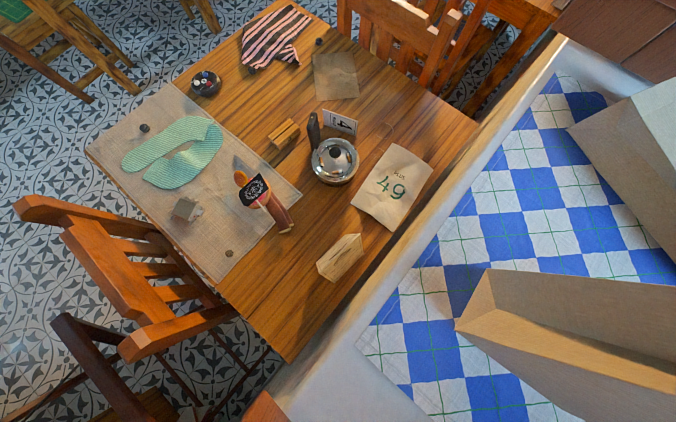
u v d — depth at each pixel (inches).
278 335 22.51
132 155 27.28
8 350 47.84
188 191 26.33
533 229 12.62
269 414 9.23
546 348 6.98
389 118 29.24
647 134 11.15
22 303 50.27
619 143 12.67
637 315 5.81
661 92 11.26
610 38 14.72
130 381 46.55
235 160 27.07
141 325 18.73
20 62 67.77
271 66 31.29
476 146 24.77
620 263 12.17
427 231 12.59
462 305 11.55
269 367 47.41
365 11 30.97
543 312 8.40
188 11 70.43
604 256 12.26
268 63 31.35
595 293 6.71
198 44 70.16
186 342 48.51
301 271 24.14
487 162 13.74
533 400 10.49
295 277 23.97
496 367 10.83
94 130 61.90
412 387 10.59
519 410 10.38
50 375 46.71
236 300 23.33
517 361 8.59
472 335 9.91
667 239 12.08
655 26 13.27
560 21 15.59
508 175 13.47
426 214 21.39
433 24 49.49
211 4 74.67
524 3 35.36
